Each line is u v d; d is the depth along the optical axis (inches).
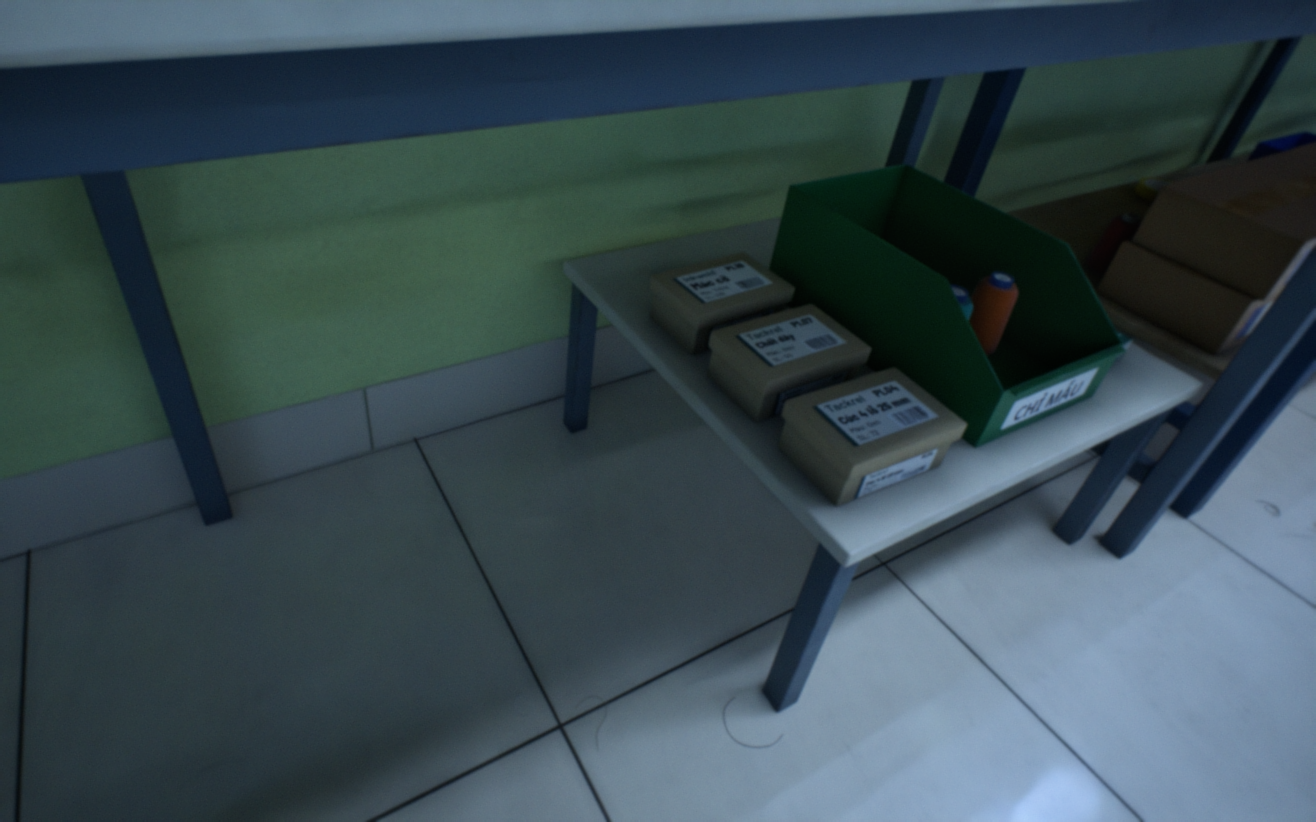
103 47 5.29
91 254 31.49
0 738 30.25
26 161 7.09
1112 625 38.76
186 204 32.22
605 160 41.62
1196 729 34.51
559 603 37.30
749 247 43.99
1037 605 39.41
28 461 35.12
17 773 29.32
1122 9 14.20
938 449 29.08
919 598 39.25
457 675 33.88
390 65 8.23
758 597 38.48
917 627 37.75
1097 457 49.38
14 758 29.69
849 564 26.56
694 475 45.14
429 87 8.57
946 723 33.81
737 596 38.43
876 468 27.18
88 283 32.06
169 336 32.69
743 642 36.33
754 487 44.72
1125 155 70.12
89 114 7.13
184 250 33.25
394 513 41.07
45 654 33.19
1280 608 40.47
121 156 7.45
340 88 8.10
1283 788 32.62
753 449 30.07
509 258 42.14
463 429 46.83
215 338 36.25
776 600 38.42
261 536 39.17
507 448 45.78
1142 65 62.95
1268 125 82.01
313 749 30.84
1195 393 36.37
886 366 34.27
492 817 29.31
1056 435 32.23
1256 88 71.70
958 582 40.22
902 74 12.26
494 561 39.03
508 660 34.65
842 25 11.06
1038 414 32.51
